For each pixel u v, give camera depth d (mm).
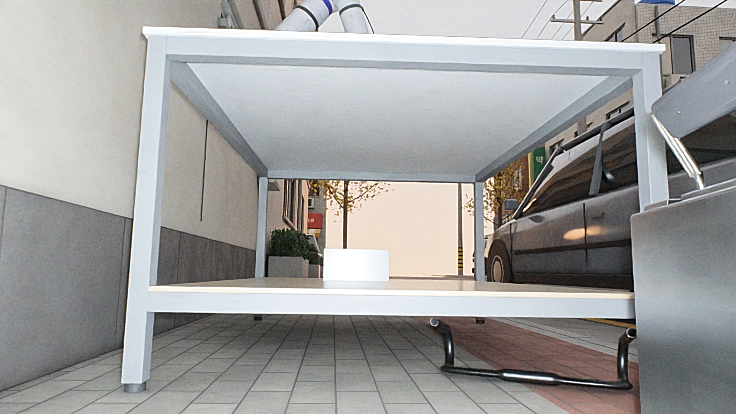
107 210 1536
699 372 461
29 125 1134
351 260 2048
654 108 522
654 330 552
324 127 1876
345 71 1346
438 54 1175
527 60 1181
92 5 1410
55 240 1227
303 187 11162
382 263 2051
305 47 1165
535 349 1751
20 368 1100
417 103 1591
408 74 1359
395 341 1893
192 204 2456
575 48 1185
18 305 1088
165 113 1158
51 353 1221
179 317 2244
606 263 3142
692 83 449
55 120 1239
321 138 2032
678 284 499
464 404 1002
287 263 5093
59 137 1259
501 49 1183
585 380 1139
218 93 1531
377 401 1014
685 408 486
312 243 16961
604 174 3411
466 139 2010
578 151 3794
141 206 1101
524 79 1379
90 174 1423
